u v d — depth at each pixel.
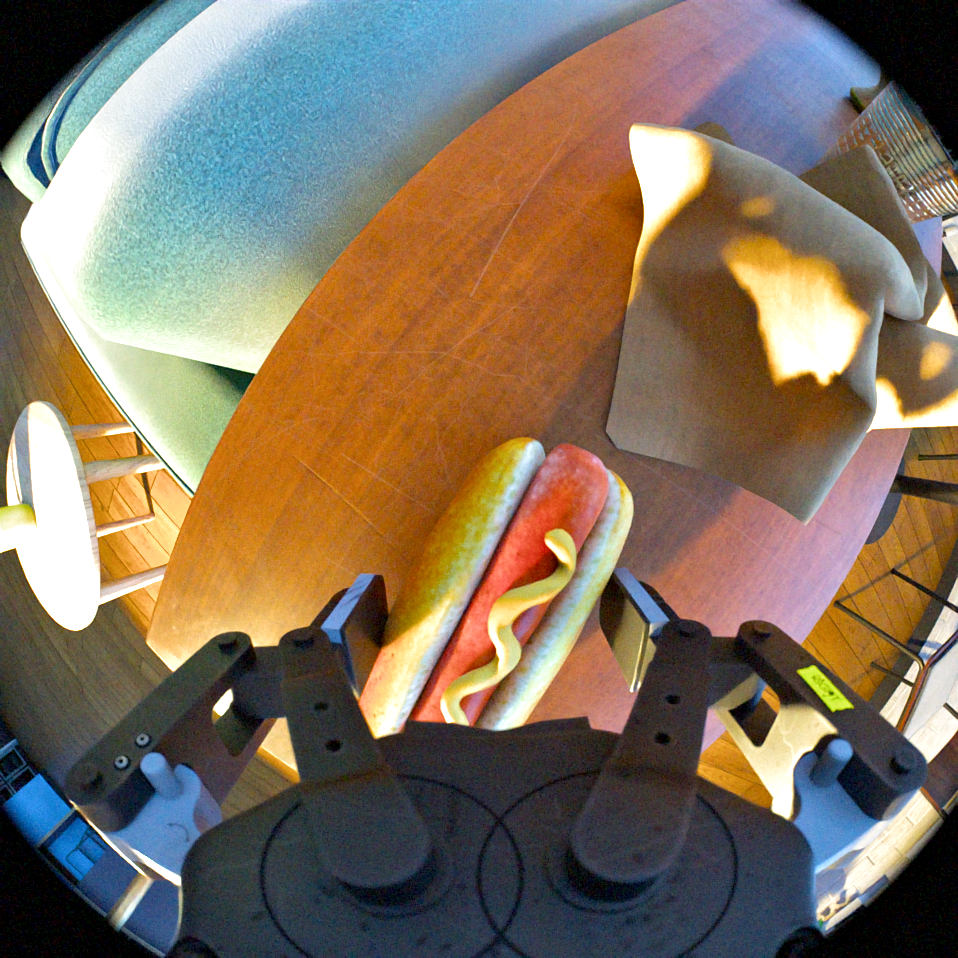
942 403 0.058
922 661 0.460
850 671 0.911
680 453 0.128
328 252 0.170
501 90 0.151
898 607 0.876
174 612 0.148
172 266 0.095
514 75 0.144
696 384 0.121
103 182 0.062
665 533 0.137
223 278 0.122
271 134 0.085
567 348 0.130
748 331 0.096
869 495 0.131
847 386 0.071
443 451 0.135
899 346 0.067
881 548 0.850
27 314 0.828
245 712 0.068
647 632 0.082
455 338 0.131
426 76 0.107
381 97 0.104
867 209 0.060
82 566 0.393
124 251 0.077
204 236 0.098
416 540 0.139
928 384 0.061
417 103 0.121
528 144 0.119
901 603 0.873
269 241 0.128
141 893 0.125
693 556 0.137
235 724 0.066
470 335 0.130
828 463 0.076
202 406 0.251
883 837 0.385
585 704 0.146
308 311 0.130
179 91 0.056
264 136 0.084
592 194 0.122
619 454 0.134
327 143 0.108
